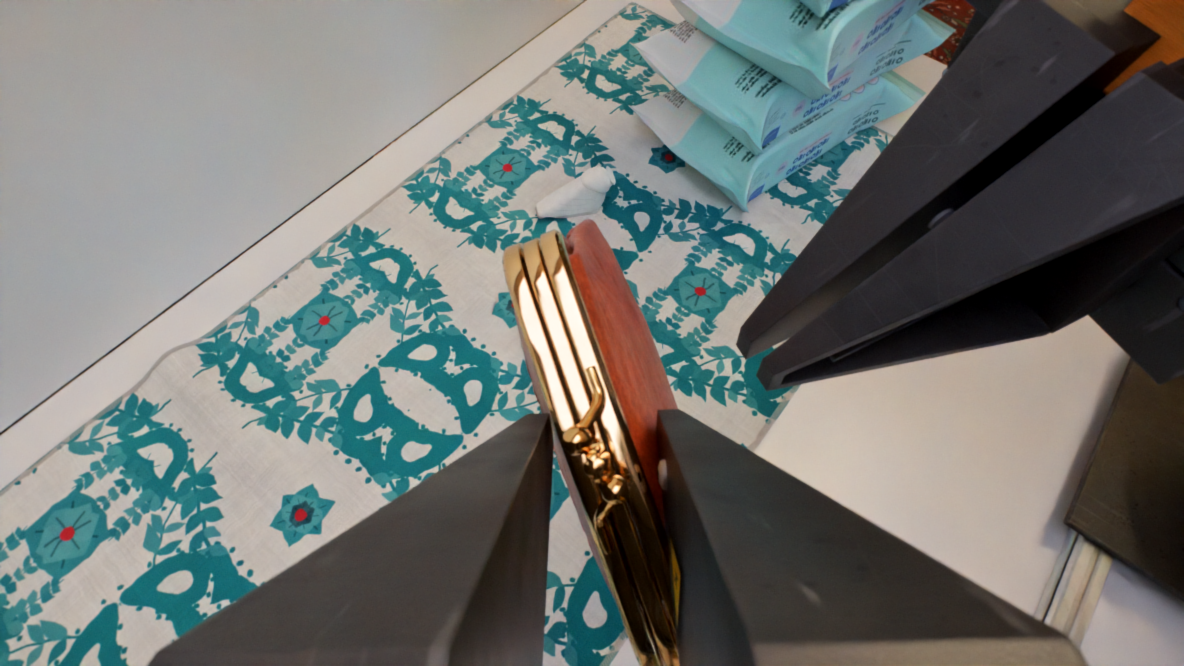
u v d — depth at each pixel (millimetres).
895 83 580
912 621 50
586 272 137
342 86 496
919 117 133
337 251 514
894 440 443
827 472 430
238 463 422
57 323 421
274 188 501
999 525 414
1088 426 450
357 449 432
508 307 490
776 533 69
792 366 147
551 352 124
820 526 70
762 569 60
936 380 466
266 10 412
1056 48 117
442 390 455
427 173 558
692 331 483
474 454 106
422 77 561
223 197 468
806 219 540
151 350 467
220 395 442
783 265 515
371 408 447
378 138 561
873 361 156
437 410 447
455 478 93
